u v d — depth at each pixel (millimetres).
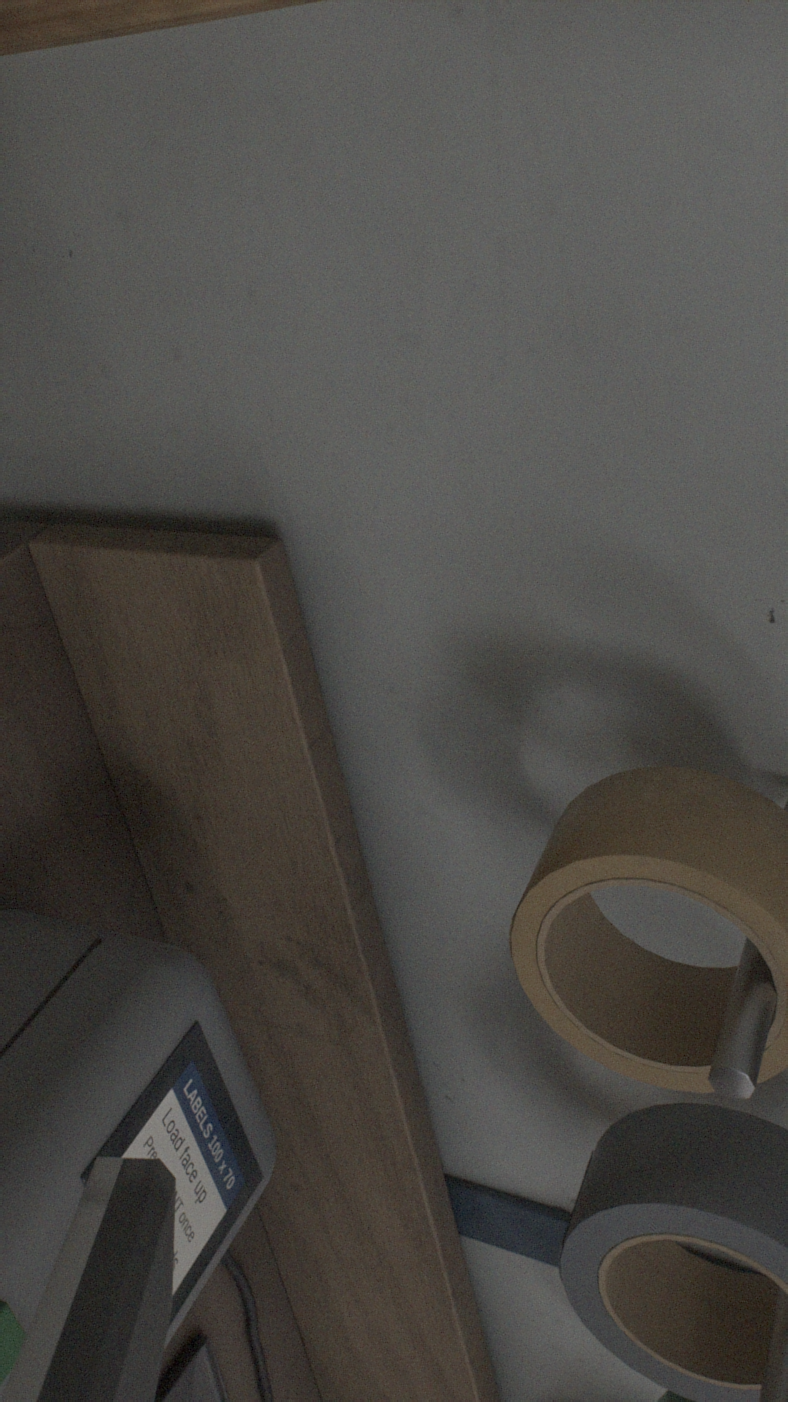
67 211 566
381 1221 781
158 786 675
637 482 511
